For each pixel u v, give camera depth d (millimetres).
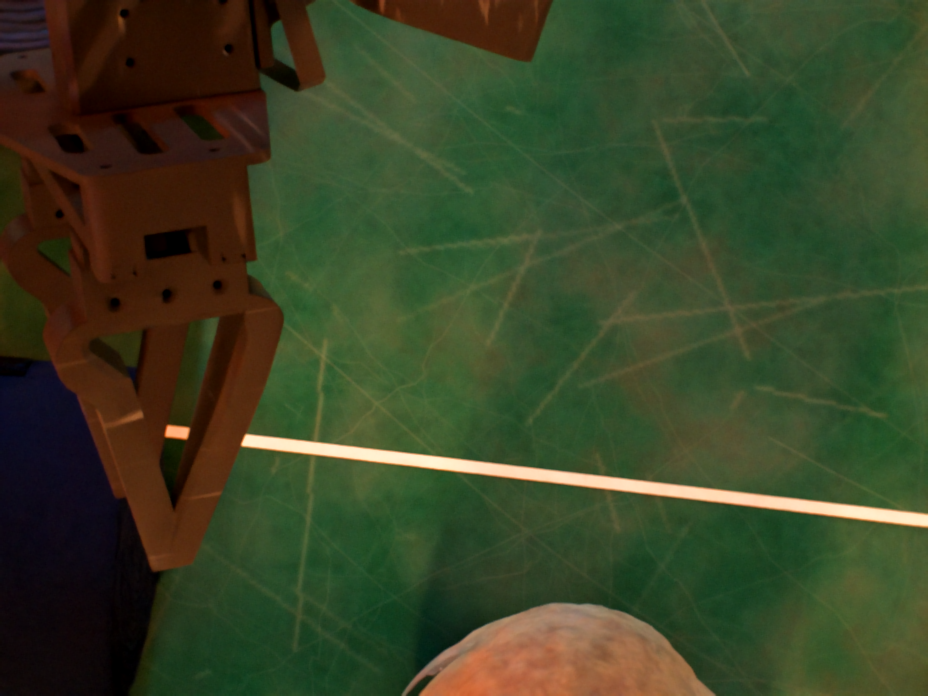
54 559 775
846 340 900
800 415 895
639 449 893
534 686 688
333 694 878
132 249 545
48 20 609
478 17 608
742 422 895
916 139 914
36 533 775
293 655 881
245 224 551
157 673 880
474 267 906
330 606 884
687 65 920
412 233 909
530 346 901
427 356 900
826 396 897
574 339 901
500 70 920
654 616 882
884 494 890
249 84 605
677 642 881
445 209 910
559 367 899
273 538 888
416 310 903
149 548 614
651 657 714
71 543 775
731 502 889
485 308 903
